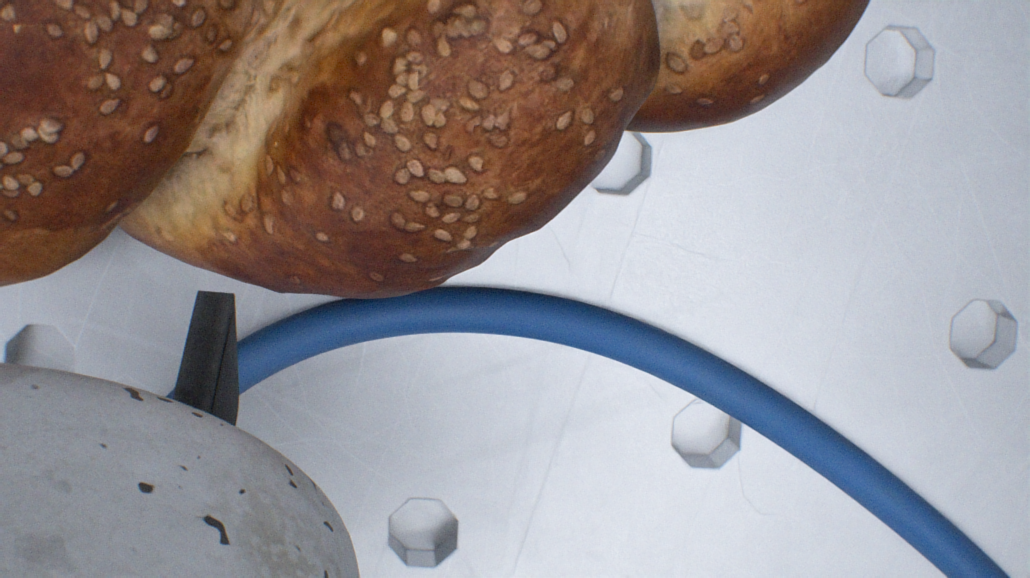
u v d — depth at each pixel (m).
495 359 0.344
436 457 0.345
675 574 0.350
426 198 0.279
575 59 0.274
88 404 0.189
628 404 0.346
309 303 0.341
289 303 0.340
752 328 0.346
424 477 0.345
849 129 0.343
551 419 0.345
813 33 0.307
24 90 0.264
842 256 0.345
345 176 0.282
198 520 0.184
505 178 0.279
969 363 0.354
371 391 0.343
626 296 0.344
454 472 0.345
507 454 0.346
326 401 0.343
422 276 0.296
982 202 0.345
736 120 0.319
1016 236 0.347
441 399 0.344
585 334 0.336
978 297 0.347
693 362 0.338
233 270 0.309
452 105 0.272
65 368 0.351
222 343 0.216
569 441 0.346
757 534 0.350
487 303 0.335
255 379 0.335
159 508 0.182
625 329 0.337
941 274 0.346
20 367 0.193
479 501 0.346
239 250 0.303
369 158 0.278
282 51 0.290
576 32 0.273
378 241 0.286
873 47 0.353
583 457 0.346
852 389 0.348
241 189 0.296
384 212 0.282
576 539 0.348
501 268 0.342
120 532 0.179
